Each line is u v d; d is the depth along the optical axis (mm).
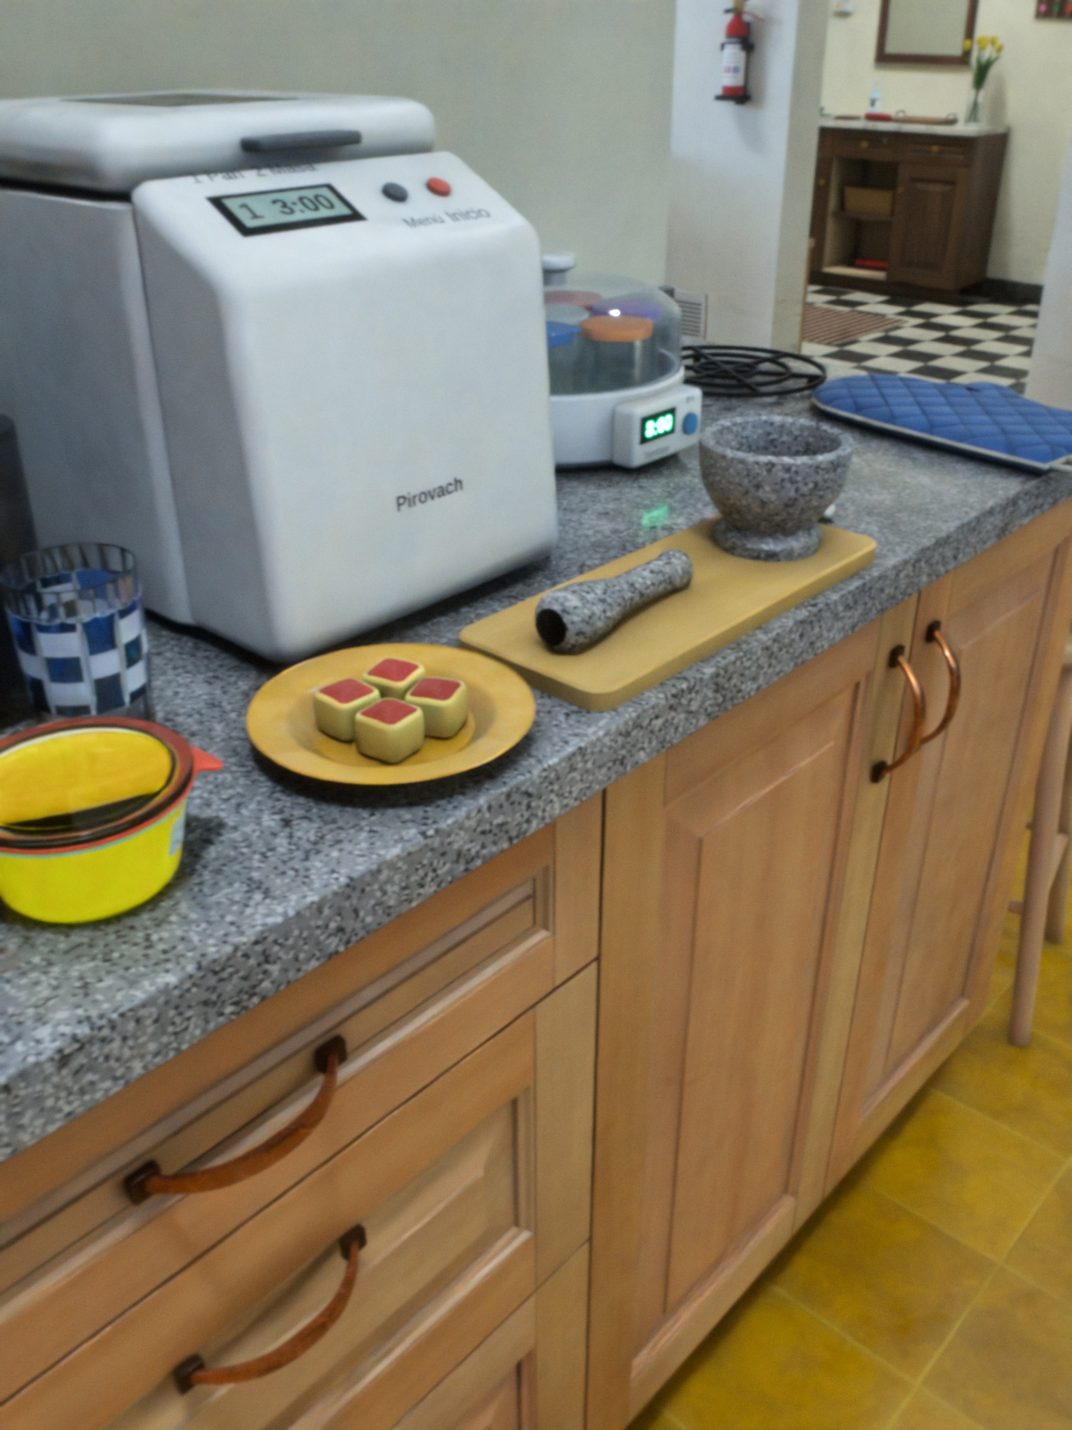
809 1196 1355
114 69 980
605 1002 863
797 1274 1432
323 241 711
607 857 802
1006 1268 1436
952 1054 1738
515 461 850
